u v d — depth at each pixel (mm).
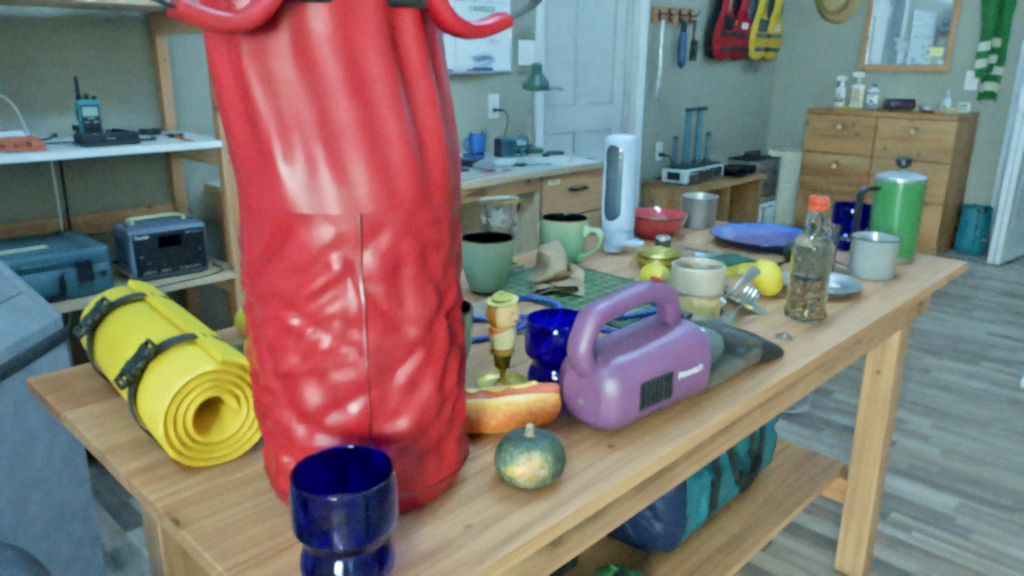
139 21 2459
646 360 865
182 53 2573
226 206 2342
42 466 1524
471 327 993
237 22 566
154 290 1020
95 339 950
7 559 882
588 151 4389
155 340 852
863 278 1499
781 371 1054
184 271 2349
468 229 3461
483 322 1240
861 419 1707
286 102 610
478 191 2868
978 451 2385
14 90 2256
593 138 4397
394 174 624
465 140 3438
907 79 4997
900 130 4674
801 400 2727
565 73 4109
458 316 718
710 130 5136
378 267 631
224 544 674
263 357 676
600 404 846
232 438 809
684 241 1800
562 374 889
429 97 663
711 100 5065
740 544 1504
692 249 1725
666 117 4727
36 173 2340
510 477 747
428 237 656
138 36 2465
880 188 1592
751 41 5078
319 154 607
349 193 612
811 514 2046
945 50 4796
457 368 718
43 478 1527
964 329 3459
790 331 1209
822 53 5338
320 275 627
